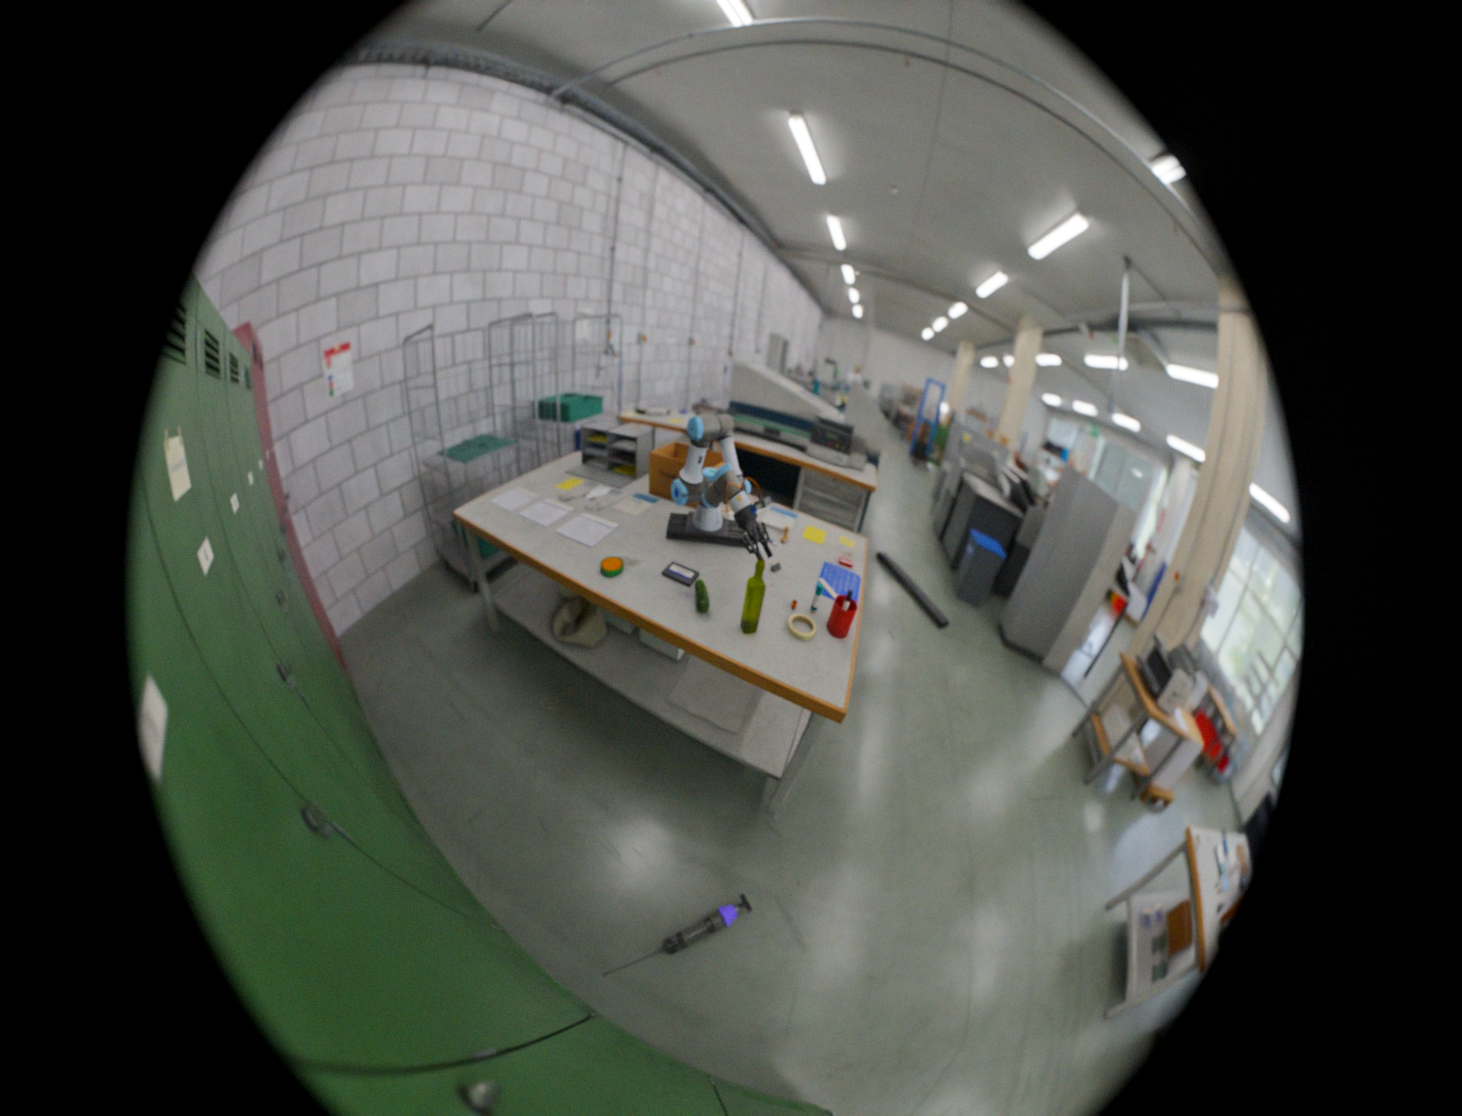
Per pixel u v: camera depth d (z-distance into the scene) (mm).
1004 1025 432
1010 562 2871
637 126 1873
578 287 2684
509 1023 255
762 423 3140
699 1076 466
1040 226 1433
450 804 1092
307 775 240
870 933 940
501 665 1731
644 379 4274
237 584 174
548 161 1587
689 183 3142
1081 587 1788
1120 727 1148
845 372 15087
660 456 1635
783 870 1162
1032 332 3938
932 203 2407
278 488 716
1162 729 991
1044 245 1640
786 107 1588
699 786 1421
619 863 1116
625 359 3783
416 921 298
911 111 1060
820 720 972
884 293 7618
